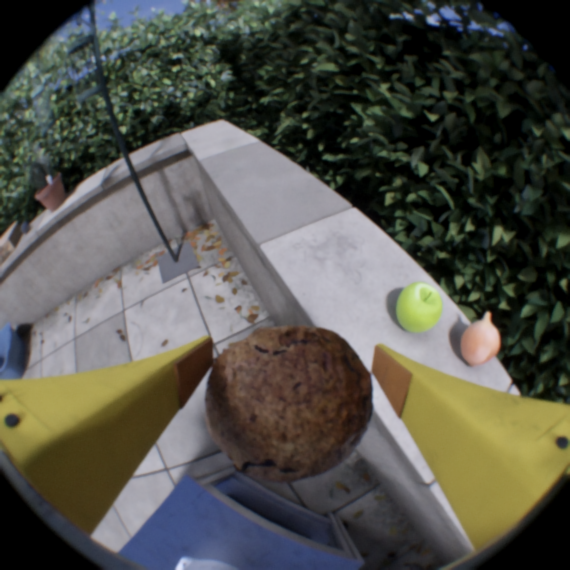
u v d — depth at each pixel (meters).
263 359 0.091
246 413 0.079
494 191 0.436
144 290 1.141
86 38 0.152
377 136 0.515
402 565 0.307
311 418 0.079
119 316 1.051
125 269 1.242
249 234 0.540
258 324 1.006
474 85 0.299
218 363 0.097
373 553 0.390
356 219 0.539
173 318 1.037
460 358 0.330
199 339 0.101
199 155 0.828
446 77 0.305
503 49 0.107
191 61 0.929
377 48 0.369
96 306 1.094
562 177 0.167
